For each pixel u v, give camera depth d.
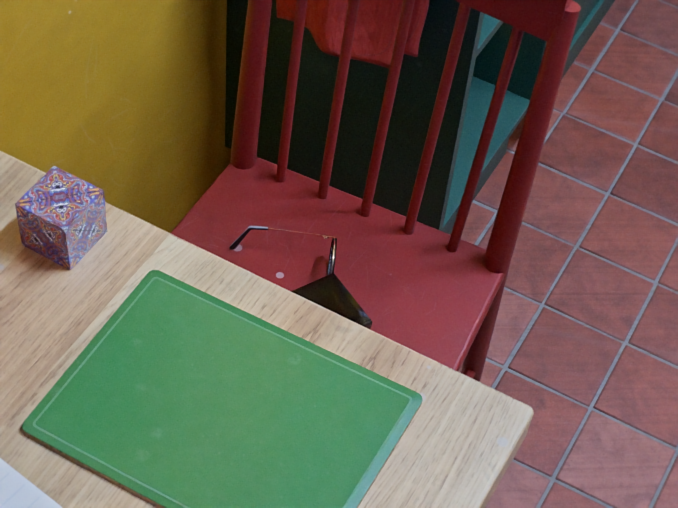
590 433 2.081
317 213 1.733
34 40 1.550
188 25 1.905
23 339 1.196
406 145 2.003
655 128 2.557
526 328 2.214
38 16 1.535
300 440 1.141
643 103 2.602
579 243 2.348
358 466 1.128
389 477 1.130
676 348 2.205
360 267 1.678
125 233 1.288
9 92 1.551
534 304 2.245
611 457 2.054
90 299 1.232
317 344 1.217
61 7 1.572
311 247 1.694
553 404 2.113
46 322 1.211
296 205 1.739
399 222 1.733
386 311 1.635
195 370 1.181
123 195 1.956
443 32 1.811
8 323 1.207
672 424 2.102
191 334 1.206
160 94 1.921
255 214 1.724
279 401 1.166
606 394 2.132
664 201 2.428
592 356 2.181
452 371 1.208
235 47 2.045
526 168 1.569
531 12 1.444
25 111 1.603
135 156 1.936
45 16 1.549
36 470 1.108
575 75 2.640
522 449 2.053
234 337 1.208
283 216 1.725
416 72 1.889
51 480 1.103
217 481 1.108
